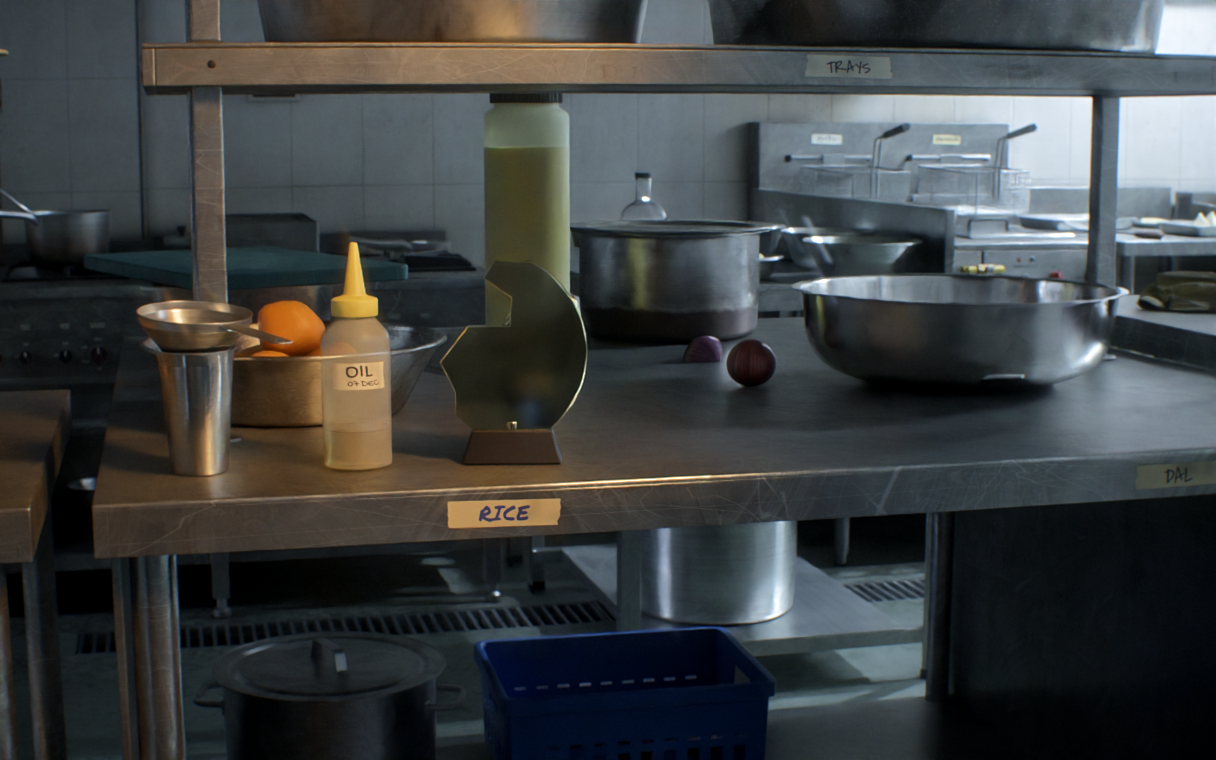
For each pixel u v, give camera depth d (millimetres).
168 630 1468
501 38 1736
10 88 4547
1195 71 1841
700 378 2115
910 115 5287
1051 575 2546
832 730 2751
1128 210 5454
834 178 5130
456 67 1663
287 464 1582
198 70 1610
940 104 5304
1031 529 2603
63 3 4546
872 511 1566
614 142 5091
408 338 1973
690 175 5158
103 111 4610
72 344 4012
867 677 3724
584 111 5058
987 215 5259
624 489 1510
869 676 3731
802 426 1774
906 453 1624
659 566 3723
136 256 2514
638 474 1532
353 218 4952
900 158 5168
